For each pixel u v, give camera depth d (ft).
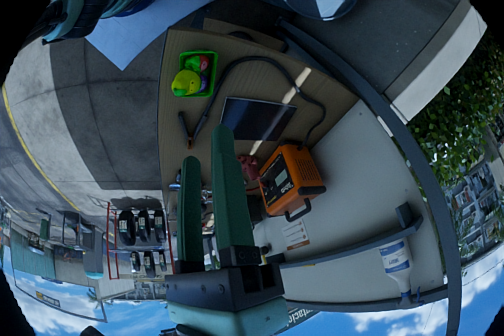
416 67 1.035
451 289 0.558
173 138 1.656
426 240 1.043
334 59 1.830
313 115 1.891
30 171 2.581
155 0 0.670
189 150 1.903
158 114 1.328
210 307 0.209
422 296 0.855
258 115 1.669
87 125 3.340
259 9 2.478
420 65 0.981
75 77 1.934
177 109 1.359
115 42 0.829
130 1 0.400
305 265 1.973
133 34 0.867
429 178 0.995
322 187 1.989
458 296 0.443
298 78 1.385
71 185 5.062
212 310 0.206
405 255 1.028
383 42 1.310
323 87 1.526
